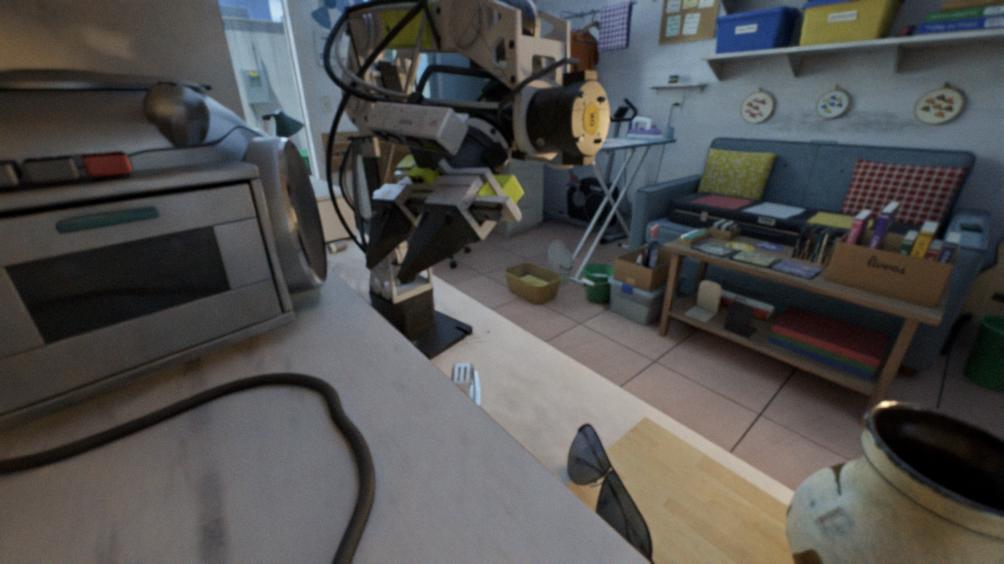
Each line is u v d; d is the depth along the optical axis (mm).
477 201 296
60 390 161
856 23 1837
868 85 2051
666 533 343
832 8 1885
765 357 1760
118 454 156
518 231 3529
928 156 1824
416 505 135
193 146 202
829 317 1609
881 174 1900
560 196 3992
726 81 2570
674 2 2680
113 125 180
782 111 2375
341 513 133
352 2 2446
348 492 140
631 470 403
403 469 149
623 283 2028
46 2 369
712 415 1440
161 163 195
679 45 2739
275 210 214
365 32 442
